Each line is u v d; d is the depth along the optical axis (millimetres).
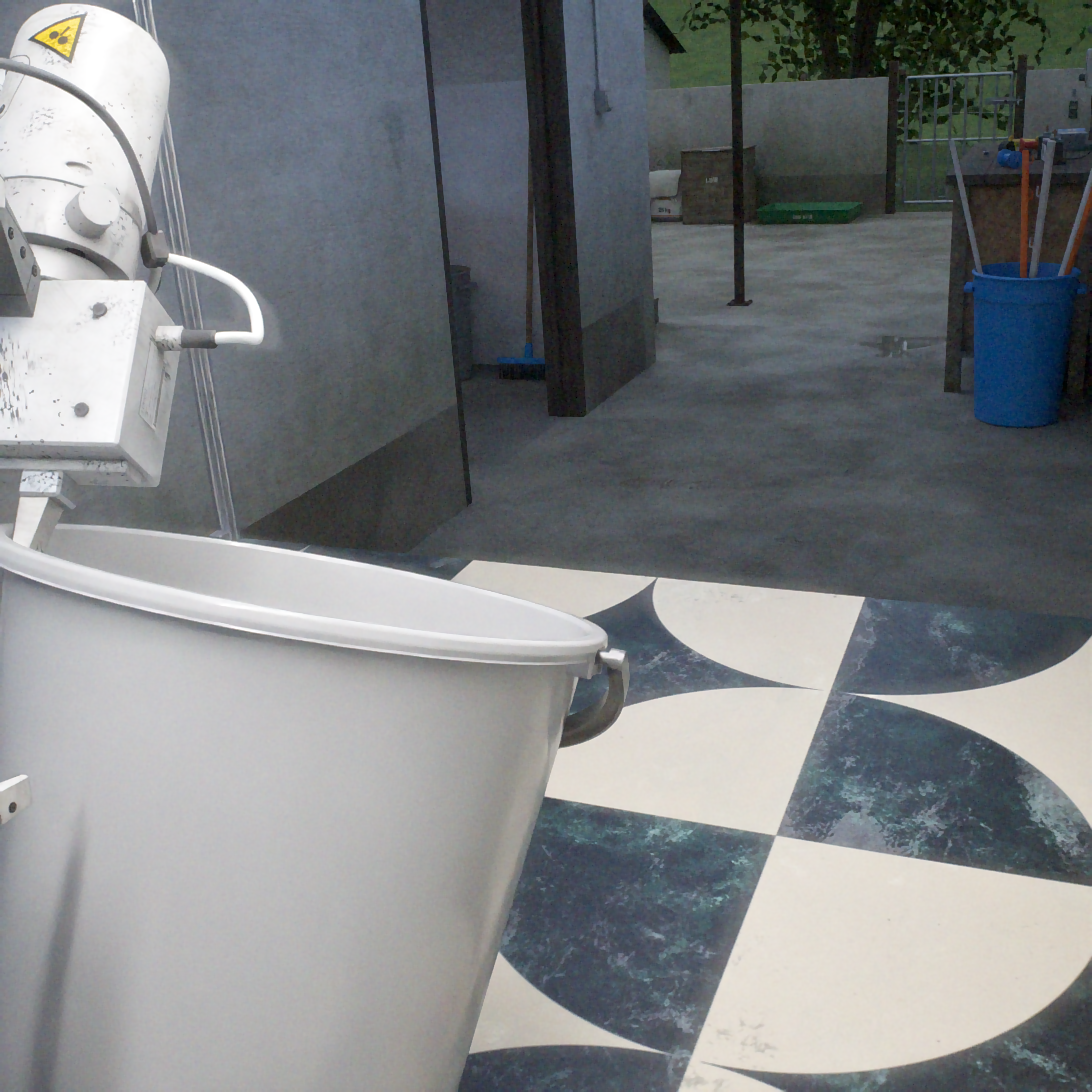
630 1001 725
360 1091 467
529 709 482
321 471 3091
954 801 896
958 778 924
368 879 447
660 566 3328
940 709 1023
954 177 4516
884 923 774
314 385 3028
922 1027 687
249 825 429
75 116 528
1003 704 1023
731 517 3650
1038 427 4307
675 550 3431
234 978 437
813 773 945
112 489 2388
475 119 5415
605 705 551
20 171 517
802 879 823
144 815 430
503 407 5056
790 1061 671
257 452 2829
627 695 1085
